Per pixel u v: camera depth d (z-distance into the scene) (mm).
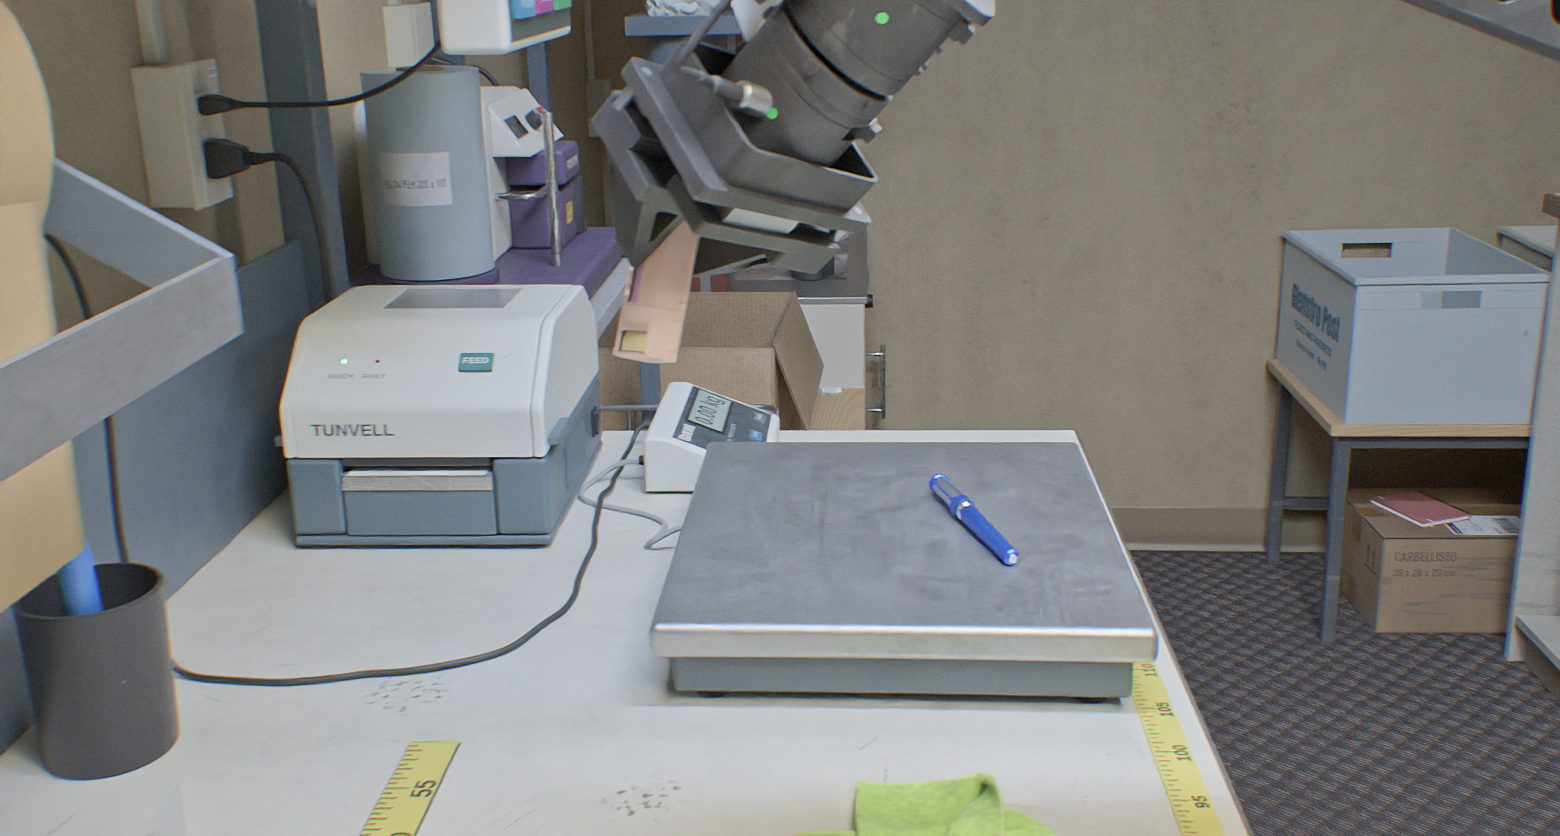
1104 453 3423
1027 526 1041
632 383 2168
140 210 571
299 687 968
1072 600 924
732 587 953
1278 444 3318
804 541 1023
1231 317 3317
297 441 1159
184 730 920
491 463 1159
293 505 1174
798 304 2478
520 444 1148
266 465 1273
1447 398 2840
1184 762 854
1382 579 3015
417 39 1838
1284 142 3206
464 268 1502
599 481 1320
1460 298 3151
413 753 881
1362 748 2626
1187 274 3297
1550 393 2776
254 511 1248
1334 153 3206
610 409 2025
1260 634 3048
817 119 581
